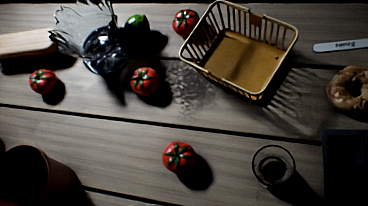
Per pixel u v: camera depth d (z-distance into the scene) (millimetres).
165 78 625
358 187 457
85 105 650
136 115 613
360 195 449
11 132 673
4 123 686
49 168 496
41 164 589
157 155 573
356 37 559
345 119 515
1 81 732
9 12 809
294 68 567
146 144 586
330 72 548
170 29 665
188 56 631
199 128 578
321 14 592
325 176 447
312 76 554
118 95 639
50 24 758
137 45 672
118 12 718
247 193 512
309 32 585
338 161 494
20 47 683
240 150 539
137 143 591
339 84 511
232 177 527
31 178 588
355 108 492
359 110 493
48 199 511
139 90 590
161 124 605
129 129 606
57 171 531
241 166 529
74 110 653
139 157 580
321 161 501
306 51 573
